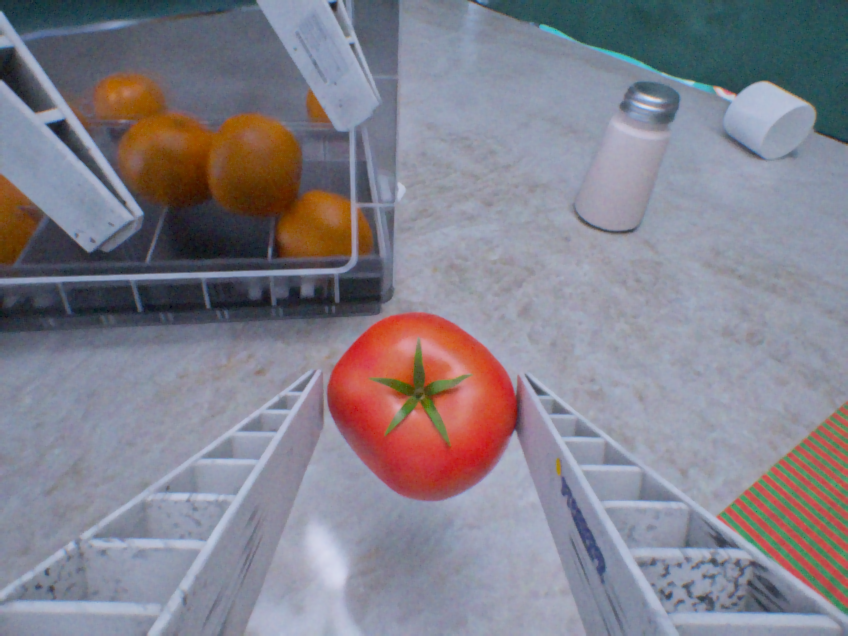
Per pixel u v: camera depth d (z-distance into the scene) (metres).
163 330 0.318
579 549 0.104
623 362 0.330
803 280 0.407
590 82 0.676
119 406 0.277
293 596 0.219
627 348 0.339
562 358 0.328
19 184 0.107
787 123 0.525
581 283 0.382
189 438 0.267
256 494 0.105
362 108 0.181
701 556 0.084
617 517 0.098
